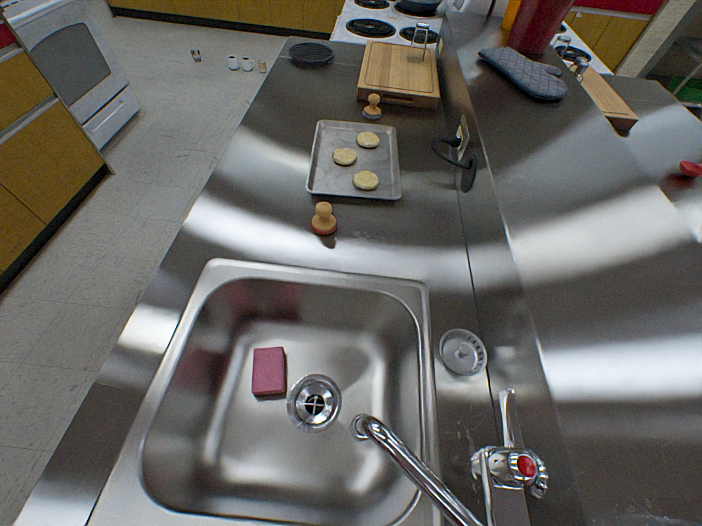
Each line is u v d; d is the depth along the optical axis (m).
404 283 0.606
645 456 0.327
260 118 0.912
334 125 0.906
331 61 1.179
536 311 0.422
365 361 0.700
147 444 0.428
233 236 0.645
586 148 0.677
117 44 3.149
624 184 0.610
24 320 1.423
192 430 0.550
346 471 0.576
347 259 0.632
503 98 0.787
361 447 0.601
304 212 0.701
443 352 0.522
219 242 0.633
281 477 0.561
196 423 0.562
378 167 0.816
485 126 0.699
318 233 0.660
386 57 1.135
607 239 0.515
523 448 0.308
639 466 0.321
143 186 1.988
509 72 0.841
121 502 0.384
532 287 0.446
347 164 0.803
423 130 0.942
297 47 1.194
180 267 0.591
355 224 0.691
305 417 0.648
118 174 2.036
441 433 0.457
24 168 1.479
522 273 0.459
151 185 1.999
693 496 0.309
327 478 0.566
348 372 0.685
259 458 0.578
